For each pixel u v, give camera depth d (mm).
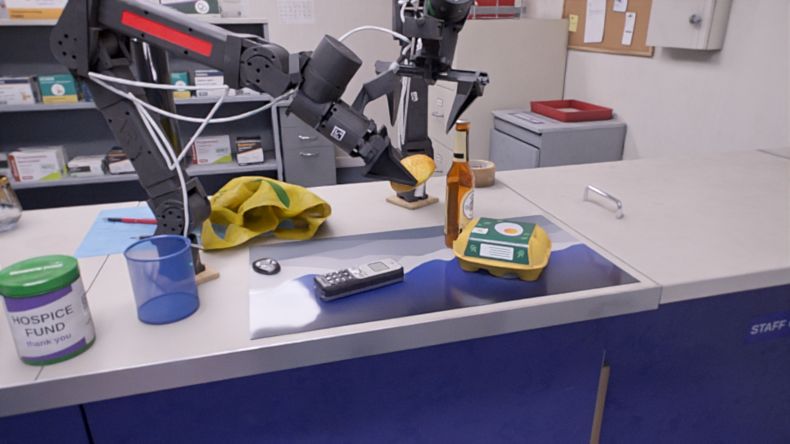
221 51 707
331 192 1280
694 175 1384
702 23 1875
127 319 749
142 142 764
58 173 2156
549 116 2557
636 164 1490
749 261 904
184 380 671
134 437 797
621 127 2425
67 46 707
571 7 2741
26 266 656
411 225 1074
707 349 1146
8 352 679
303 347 699
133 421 787
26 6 1962
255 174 2618
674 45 2007
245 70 701
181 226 797
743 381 1214
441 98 2954
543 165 2389
